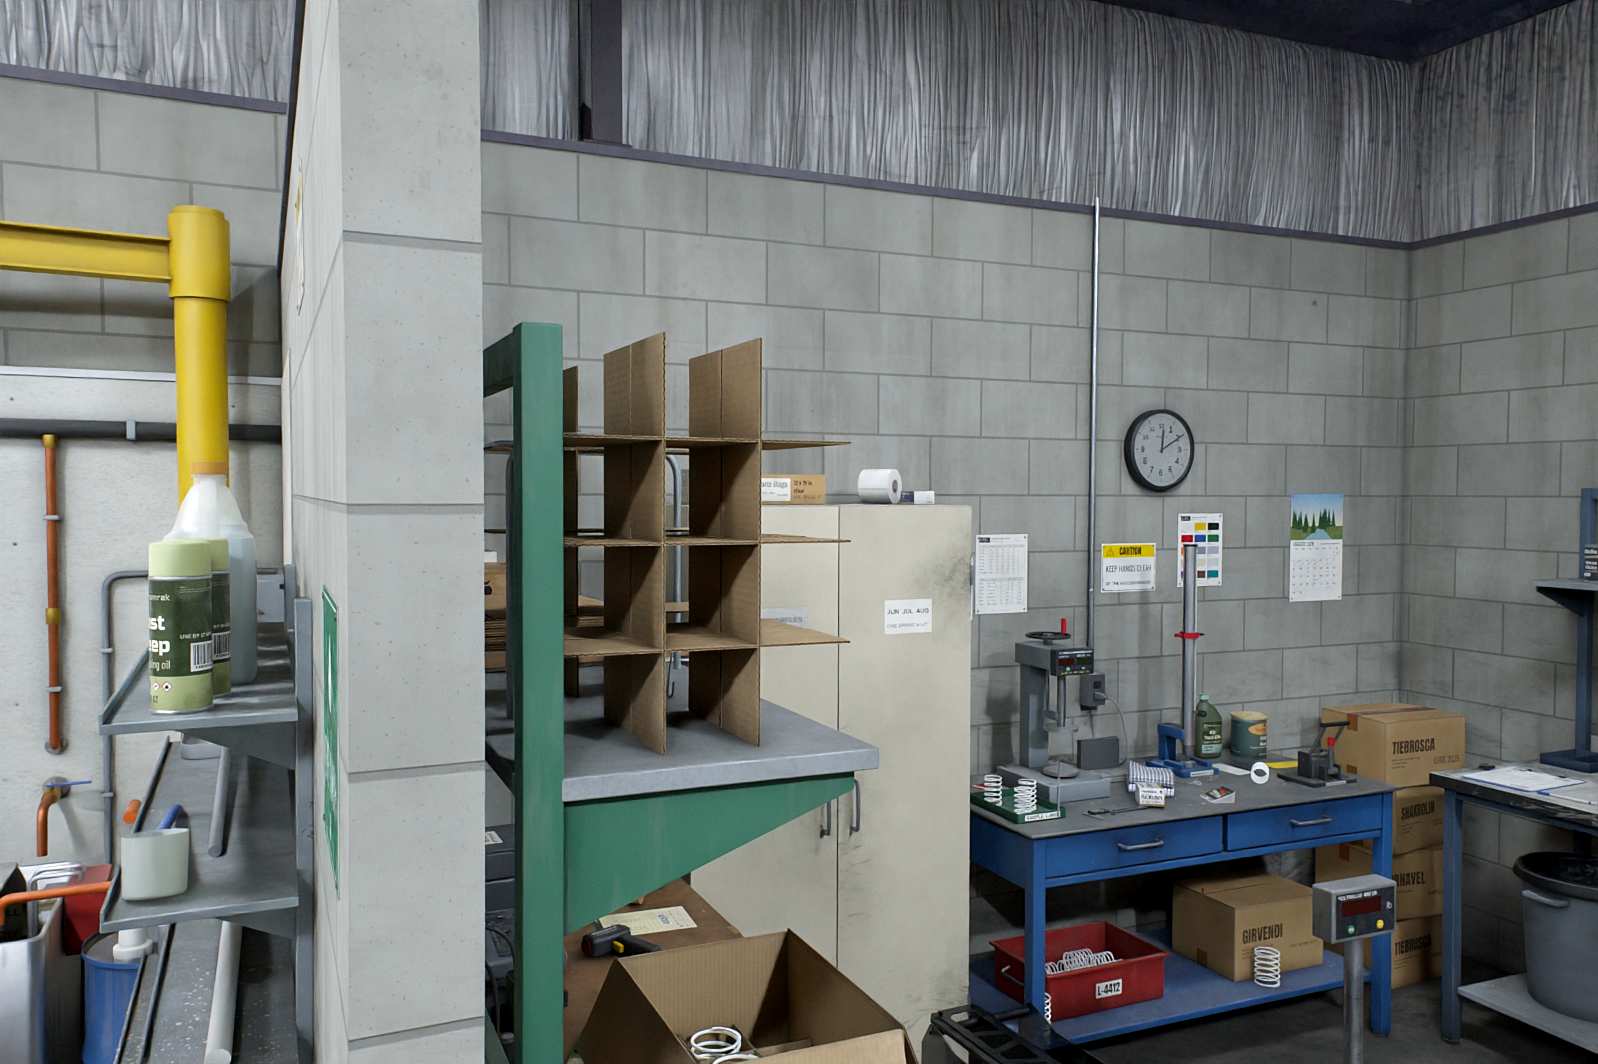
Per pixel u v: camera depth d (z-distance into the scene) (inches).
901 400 159.18
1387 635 197.95
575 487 54.56
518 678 39.42
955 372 162.47
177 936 72.54
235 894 56.49
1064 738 171.98
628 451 46.58
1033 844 137.10
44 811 113.16
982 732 166.21
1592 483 170.85
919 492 145.61
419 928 36.69
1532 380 178.51
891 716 139.03
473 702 37.11
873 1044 63.97
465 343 36.65
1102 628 174.13
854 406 156.33
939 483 162.03
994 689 166.79
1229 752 180.04
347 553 35.47
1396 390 196.88
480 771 37.27
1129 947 159.64
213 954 69.72
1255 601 186.01
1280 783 161.26
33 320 119.02
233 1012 60.34
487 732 47.07
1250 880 169.75
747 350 45.11
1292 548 188.67
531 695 39.02
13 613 119.01
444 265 36.32
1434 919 180.69
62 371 119.82
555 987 39.69
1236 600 184.43
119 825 123.35
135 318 122.51
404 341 35.92
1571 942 150.45
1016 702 168.38
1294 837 153.82
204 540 58.51
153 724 53.48
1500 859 184.05
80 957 117.78
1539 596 177.87
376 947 36.20
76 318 120.46
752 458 44.74
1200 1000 153.22
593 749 44.02
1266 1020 165.74
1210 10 187.56
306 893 60.71
